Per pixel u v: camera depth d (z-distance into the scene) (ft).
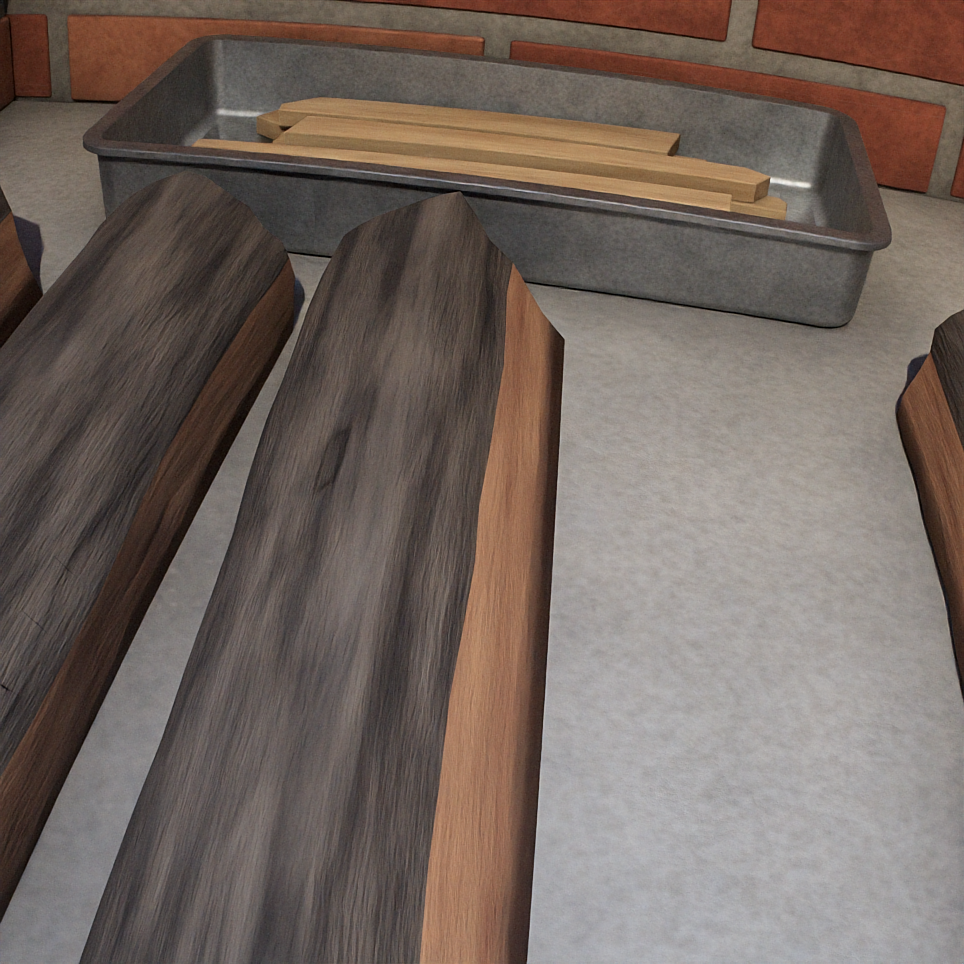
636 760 1.119
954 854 1.043
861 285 1.726
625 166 1.957
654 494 1.433
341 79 2.158
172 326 1.336
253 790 0.833
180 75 2.041
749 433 1.546
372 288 1.415
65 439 1.134
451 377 1.283
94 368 1.214
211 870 0.783
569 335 1.698
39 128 2.188
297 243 1.805
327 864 0.782
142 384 1.252
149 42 2.215
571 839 1.043
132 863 0.824
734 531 1.390
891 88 2.125
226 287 1.449
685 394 1.604
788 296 1.738
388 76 2.144
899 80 2.113
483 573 1.166
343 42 2.186
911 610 1.303
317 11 2.166
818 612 1.292
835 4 2.039
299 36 2.186
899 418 1.578
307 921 0.738
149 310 1.321
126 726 1.101
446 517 1.145
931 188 2.231
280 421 1.254
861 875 1.023
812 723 1.166
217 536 1.320
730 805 1.082
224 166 1.739
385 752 0.907
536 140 2.010
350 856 0.808
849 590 1.323
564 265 1.765
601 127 2.108
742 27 2.097
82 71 2.261
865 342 1.754
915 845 1.051
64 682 1.015
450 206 1.535
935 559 1.375
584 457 1.480
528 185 1.689
